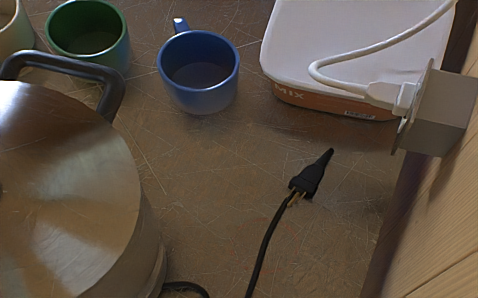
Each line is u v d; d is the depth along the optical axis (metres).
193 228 1.063
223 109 1.107
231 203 1.072
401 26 1.026
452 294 0.603
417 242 0.877
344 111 1.081
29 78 1.120
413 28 0.939
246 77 1.119
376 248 1.309
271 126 1.100
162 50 1.030
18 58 0.759
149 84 1.117
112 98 0.748
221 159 1.088
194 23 1.142
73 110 0.695
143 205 0.734
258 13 1.145
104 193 0.670
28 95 0.698
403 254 0.956
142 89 1.115
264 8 1.147
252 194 1.075
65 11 1.058
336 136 1.096
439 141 0.864
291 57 1.015
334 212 1.068
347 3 1.035
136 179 0.682
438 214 0.802
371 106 1.036
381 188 1.076
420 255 0.824
